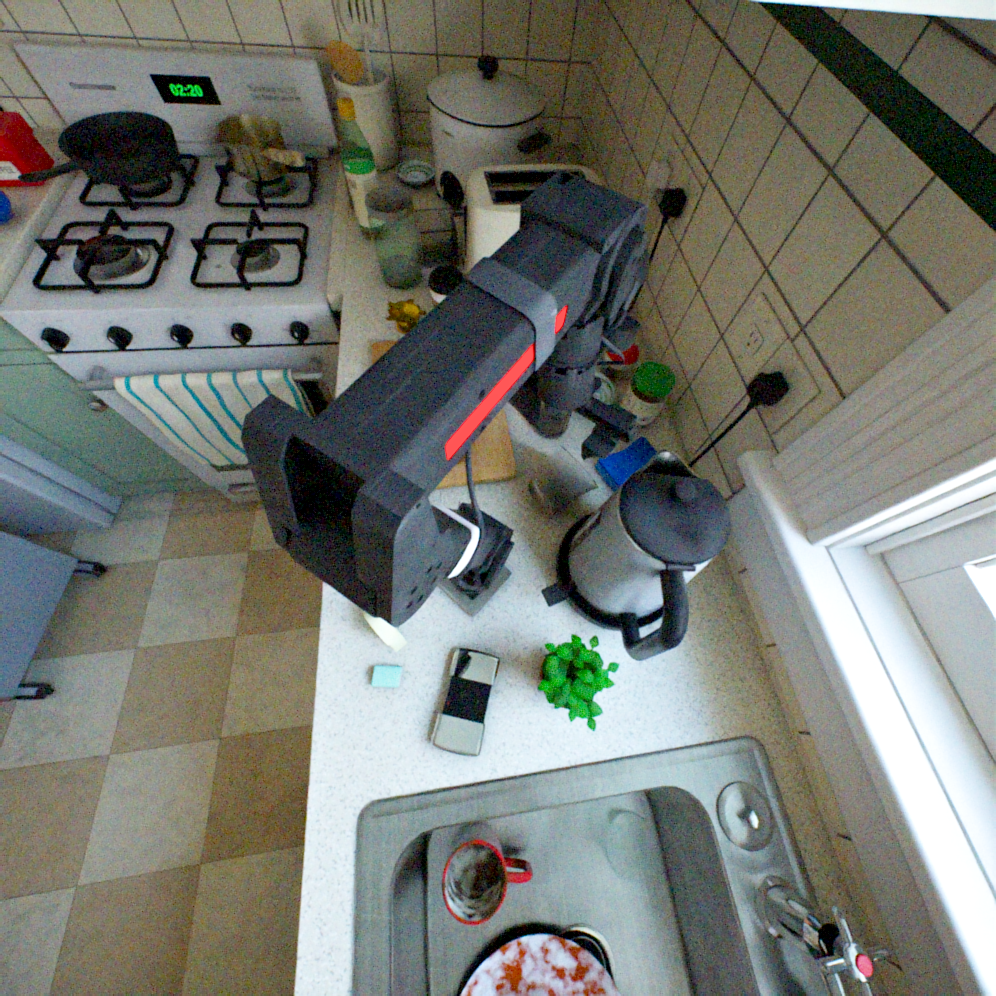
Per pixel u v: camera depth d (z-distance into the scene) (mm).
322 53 953
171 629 1368
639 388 672
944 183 334
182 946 1046
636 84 811
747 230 552
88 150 934
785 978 435
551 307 220
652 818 629
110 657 1318
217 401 948
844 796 464
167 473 1372
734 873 471
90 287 802
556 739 518
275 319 867
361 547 182
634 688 552
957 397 327
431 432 184
